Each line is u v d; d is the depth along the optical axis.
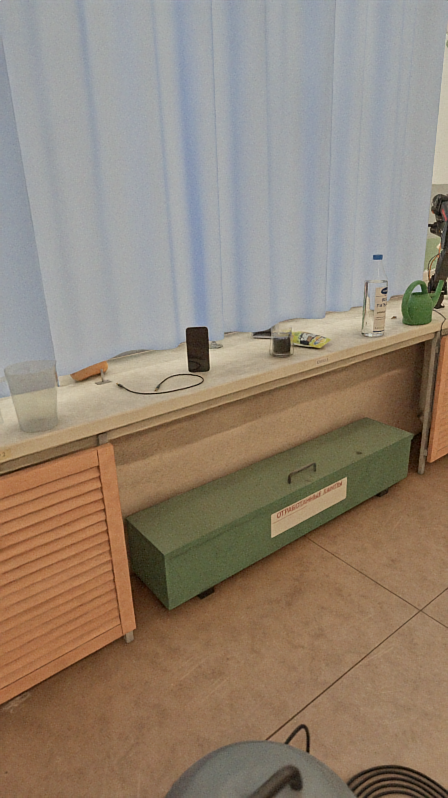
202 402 1.521
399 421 2.756
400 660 1.481
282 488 1.894
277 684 1.420
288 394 2.145
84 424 1.242
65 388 1.491
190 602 1.727
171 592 1.625
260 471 2.021
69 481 1.264
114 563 1.410
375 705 1.351
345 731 1.287
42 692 1.422
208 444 1.939
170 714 1.347
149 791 1.170
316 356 1.716
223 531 1.689
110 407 1.334
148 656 1.524
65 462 1.236
